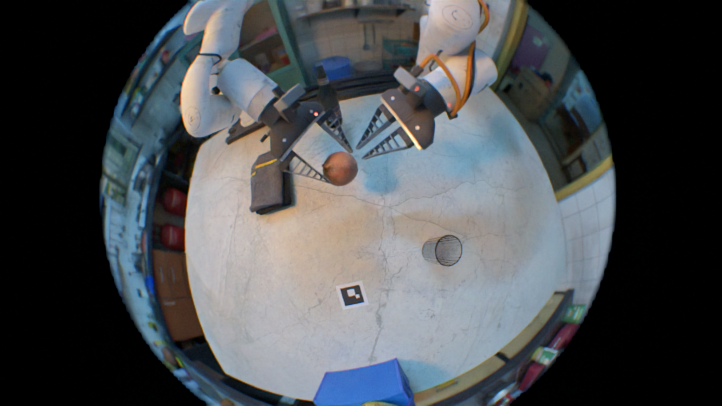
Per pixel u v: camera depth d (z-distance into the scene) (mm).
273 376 232
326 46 1067
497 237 349
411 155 456
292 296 349
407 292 336
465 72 148
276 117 214
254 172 448
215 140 593
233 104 201
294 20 693
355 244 387
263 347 284
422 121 216
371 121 275
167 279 535
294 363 266
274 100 203
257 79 174
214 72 222
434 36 128
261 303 341
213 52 98
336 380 211
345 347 292
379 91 551
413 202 409
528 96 1228
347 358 277
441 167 436
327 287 355
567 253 258
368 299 338
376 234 391
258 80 176
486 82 148
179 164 1136
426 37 152
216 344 256
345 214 413
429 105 200
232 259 389
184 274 797
